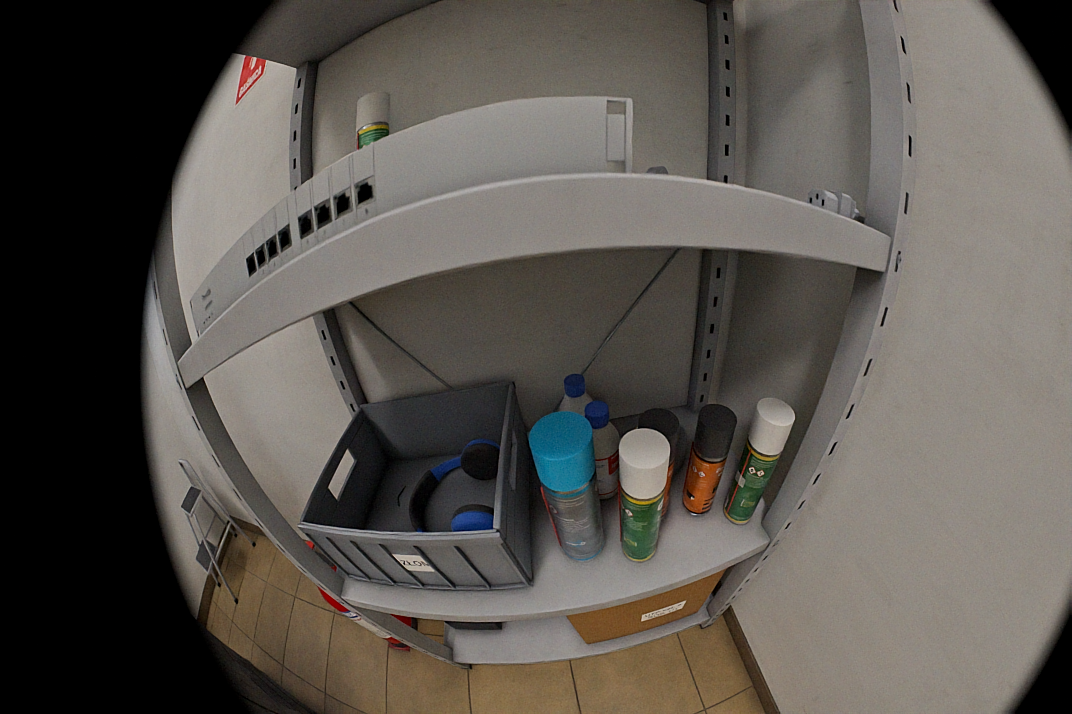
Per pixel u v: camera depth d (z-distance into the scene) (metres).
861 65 0.139
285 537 0.132
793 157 0.311
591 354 0.523
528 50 0.247
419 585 0.261
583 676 0.527
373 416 0.389
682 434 0.491
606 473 0.404
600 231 0.108
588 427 0.276
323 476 0.236
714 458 0.343
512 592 0.297
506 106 0.095
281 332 0.270
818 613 0.323
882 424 0.248
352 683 0.247
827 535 0.333
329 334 0.305
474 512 0.311
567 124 0.109
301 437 0.377
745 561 0.429
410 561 0.234
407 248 0.086
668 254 0.471
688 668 0.545
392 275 0.088
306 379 0.338
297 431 0.367
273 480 0.369
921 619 0.135
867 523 0.260
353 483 0.308
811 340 0.361
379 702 0.254
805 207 0.124
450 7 0.154
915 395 0.201
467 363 0.460
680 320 0.540
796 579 0.394
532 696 0.456
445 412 0.434
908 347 0.206
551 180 0.093
